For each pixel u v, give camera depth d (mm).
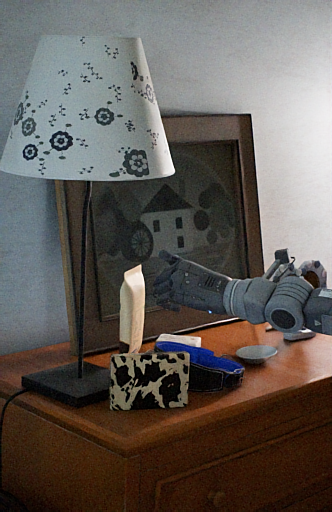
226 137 2098
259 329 2069
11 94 1750
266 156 2250
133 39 1522
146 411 1582
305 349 1942
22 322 1859
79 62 1480
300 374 1791
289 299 1524
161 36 1969
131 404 1580
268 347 1887
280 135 2271
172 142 1983
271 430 1743
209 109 2098
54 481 1650
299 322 1530
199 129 2044
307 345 1969
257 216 2163
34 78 1517
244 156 2136
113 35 1884
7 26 1716
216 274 1617
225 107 2131
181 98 2037
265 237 2297
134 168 1493
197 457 1619
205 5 2036
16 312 1845
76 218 1828
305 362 1861
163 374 1582
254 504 1748
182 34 2007
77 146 1470
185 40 2015
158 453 1551
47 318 1898
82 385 1635
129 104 1499
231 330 2054
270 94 2223
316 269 2028
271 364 1842
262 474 1749
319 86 2339
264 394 1680
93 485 1572
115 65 1491
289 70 2254
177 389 1594
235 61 2127
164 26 1969
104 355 1857
